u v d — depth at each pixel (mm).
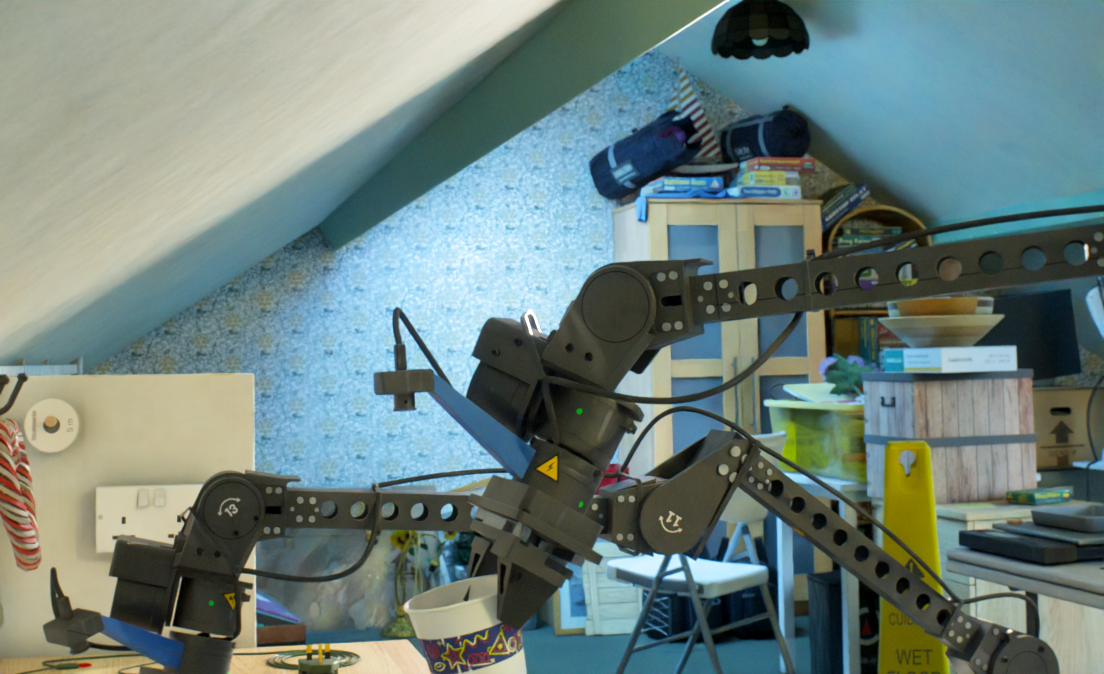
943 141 6027
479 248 6576
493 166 6630
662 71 6866
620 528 1311
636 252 6386
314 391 6341
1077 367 5362
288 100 1328
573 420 1010
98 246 1516
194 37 786
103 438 1948
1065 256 6373
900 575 1380
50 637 1152
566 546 969
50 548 1917
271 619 4449
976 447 4253
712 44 5620
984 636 1375
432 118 3438
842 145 6666
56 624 1151
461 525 1297
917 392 4225
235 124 1256
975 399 4266
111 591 1929
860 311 6608
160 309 4397
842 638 4688
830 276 6592
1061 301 5375
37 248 1221
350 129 2151
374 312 6438
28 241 1145
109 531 1902
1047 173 5749
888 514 3353
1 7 516
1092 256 913
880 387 4425
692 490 1318
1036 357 5330
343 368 6381
